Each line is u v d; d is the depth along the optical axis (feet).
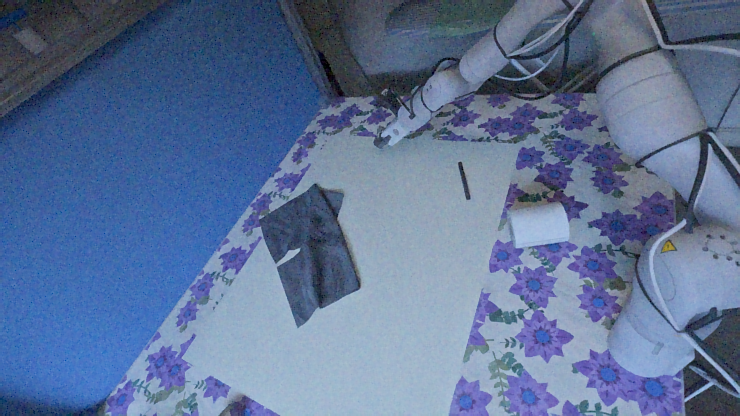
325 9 5.925
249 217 3.756
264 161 3.993
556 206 2.386
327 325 2.667
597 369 1.978
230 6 3.351
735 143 5.128
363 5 5.738
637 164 1.466
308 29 6.377
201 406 2.575
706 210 1.343
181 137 3.111
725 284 1.163
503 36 1.986
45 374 2.488
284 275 3.094
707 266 1.177
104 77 2.549
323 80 4.498
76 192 2.499
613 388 1.903
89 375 2.734
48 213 2.379
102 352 2.792
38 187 2.315
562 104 3.367
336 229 3.194
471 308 2.409
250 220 3.720
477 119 3.610
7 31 3.448
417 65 6.228
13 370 2.333
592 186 2.713
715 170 1.269
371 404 2.225
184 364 2.848
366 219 3.218
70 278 2.538
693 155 1.300
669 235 1.292
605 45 1.647
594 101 3.263
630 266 2.265
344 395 2.309
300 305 2.845
